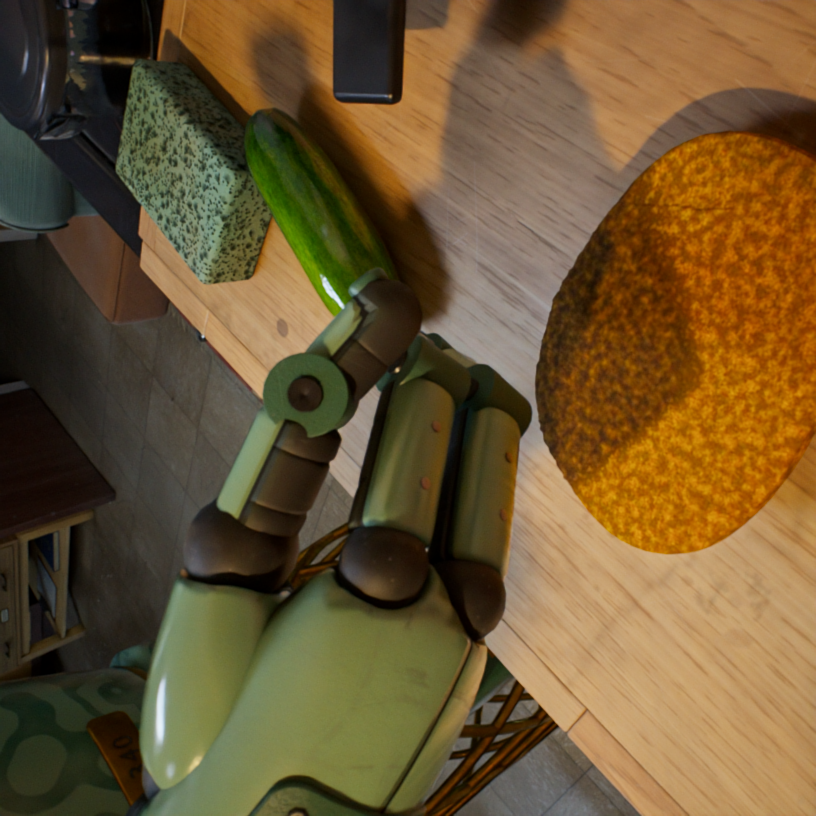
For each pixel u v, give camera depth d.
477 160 0.225
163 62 0.311
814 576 0.183
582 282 0.187
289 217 0.248
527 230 0.218
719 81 0.171
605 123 0.193
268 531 0.115
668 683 0.222
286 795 0.103
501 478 0.131
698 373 0.165
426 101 0.233
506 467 0.133
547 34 0.199
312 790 0.103
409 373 0.126
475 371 0.145
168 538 2.727
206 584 0.113
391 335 0.116
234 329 0.348
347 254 0.240
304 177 0.248
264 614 0.113
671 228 0.168
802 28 0.156
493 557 0.122
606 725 0.244
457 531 0.123
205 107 0.299
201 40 0.310
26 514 2.764
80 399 3.015
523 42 0.204
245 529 0.114
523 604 0.257
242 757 0.104
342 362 0.115
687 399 0.167
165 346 2.370
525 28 0.203
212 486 2.379
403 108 0.241
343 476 0.318
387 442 0.120
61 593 3.489
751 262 0.155
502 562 0.123
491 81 0.215
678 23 0.174
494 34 0.210
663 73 0.180
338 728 0.104
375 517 0.112
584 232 0.205
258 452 0.115
